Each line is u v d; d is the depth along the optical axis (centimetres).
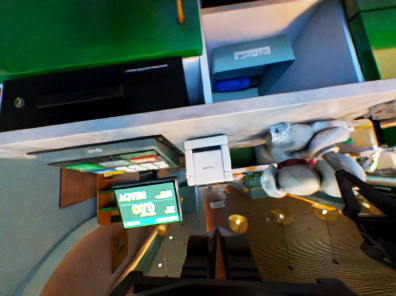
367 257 256.2
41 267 100.9
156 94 22.0
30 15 24.2
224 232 12.3
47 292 106.0
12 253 90.2
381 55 21.4
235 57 33.4
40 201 108.7
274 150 33.1
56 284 112.7
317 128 28.4
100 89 19.9
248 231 404.6
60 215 122.7
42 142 19.7
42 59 22.9
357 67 23.4
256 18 28.9
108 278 172.2
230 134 32.3
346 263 248.7
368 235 14.7
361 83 18.6
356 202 15.8
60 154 24.0
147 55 22.7
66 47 23.1
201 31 25.2
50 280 108.8
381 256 14.2
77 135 18.8
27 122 21.9
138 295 5.5
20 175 98.2
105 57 22.7
